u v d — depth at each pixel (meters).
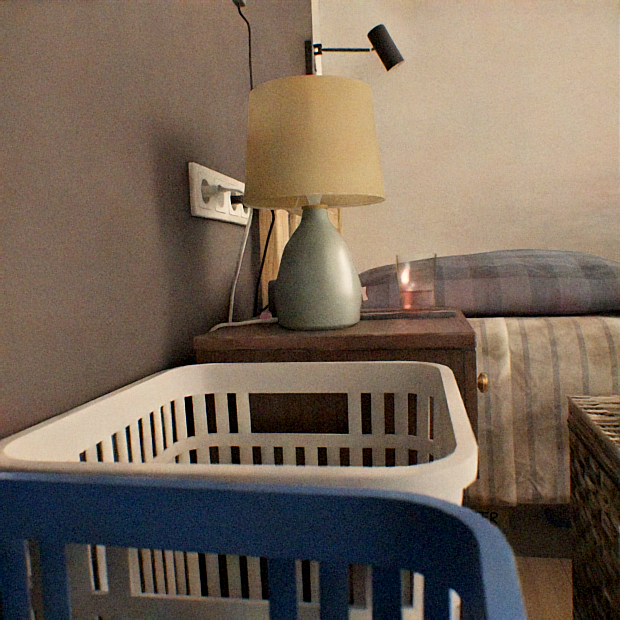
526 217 2.046
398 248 2.132
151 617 0.378
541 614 1.039
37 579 0.390
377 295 1.289
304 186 0.753
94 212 0.645
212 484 0.331
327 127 0.758
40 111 0.559
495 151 2.054
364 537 0.306
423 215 2.110
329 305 0.798
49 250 0.566
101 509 0.339
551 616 1.032
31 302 0.538
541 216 2.037
